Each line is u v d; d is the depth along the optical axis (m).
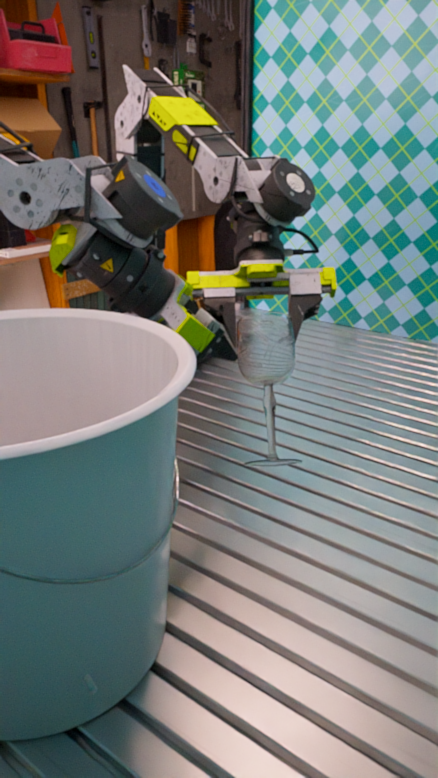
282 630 0.517
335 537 0.637
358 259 1.281
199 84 2.935
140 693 0.459
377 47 1.114
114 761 0.413
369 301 1.299
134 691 0.461
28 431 0.563
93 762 0.408
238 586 0.571
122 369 0.526
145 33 2.621
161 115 0.800
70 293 2.668
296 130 1.268
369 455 0.802
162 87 0.826
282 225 0.714
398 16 1.075
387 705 0.450
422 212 1.166
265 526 0.656
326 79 1.192
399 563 0.598
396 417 0.910
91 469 0.337
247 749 0.417
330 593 0.559
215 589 0.564
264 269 0.691
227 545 0.625
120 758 0.411
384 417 0.910
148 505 0.395
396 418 0.907
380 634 0.513
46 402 0.557
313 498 0.706
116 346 0.522
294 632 0.515
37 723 0.415
